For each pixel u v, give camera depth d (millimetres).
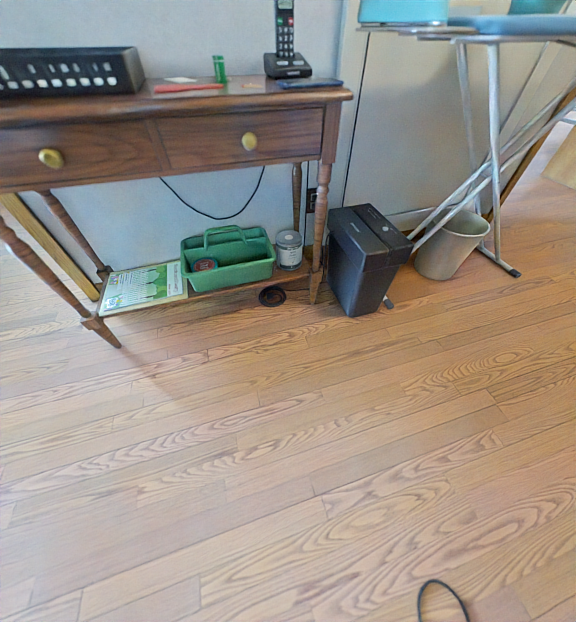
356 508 660
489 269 1311
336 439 770
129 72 487
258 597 557
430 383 892
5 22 567
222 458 736
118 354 967
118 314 877
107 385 884
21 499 671
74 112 456
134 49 581
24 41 593
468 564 592
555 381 898
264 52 726
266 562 593
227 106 514
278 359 954
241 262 1013
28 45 598
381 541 618
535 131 1197
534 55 929
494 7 791
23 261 636
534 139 857
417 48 810
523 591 564
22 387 878
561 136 2911
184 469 717
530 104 1088
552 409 832
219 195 984
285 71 638
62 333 1033
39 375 909
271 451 748
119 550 606
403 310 1121
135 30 629
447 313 1110
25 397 855
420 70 857
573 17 495
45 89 469
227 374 913
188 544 613
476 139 1115
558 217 1672
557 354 972
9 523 638
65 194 835
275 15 613
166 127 528
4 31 575
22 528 632
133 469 717
